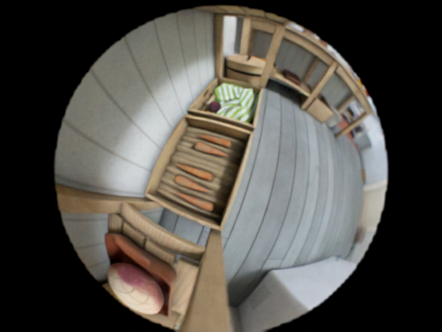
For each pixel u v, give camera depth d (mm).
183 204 353
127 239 128
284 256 442
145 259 92
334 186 561
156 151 335
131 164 230
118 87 86
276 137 640
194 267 137
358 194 525
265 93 771
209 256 149
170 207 296
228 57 396
